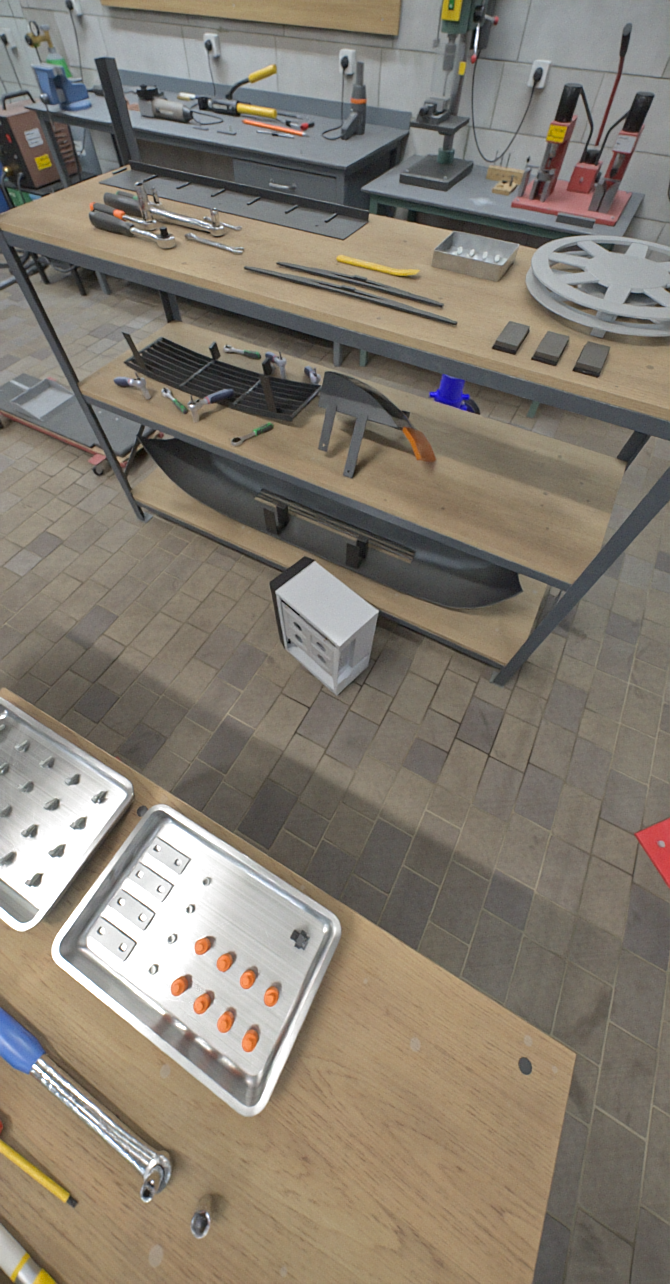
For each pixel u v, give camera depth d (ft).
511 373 2.605
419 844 4.373
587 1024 3.684
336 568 5.532
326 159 6.373
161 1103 1.561
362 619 4.228
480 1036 1.663
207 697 5.148
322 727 4.976
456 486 4.086
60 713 5.026
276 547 5.699
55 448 7.420
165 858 1.938
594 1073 3.530
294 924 1.832
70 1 7.999
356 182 6.914
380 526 5.793
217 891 1.890
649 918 4.075
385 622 5.711
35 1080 1.587
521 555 3.664
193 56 7.880
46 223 3.583
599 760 4.823
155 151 9.377
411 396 4.819
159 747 4.839
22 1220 1.420
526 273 3.206
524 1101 1.574
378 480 4.116
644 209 6.680
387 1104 1.566
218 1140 1.516
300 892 1.785
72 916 1.734
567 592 3.649
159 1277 1.364
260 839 4.378
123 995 1.660
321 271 3.123
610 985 3.825
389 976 1.753
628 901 4.149
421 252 3.376
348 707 5.104
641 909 4.111
